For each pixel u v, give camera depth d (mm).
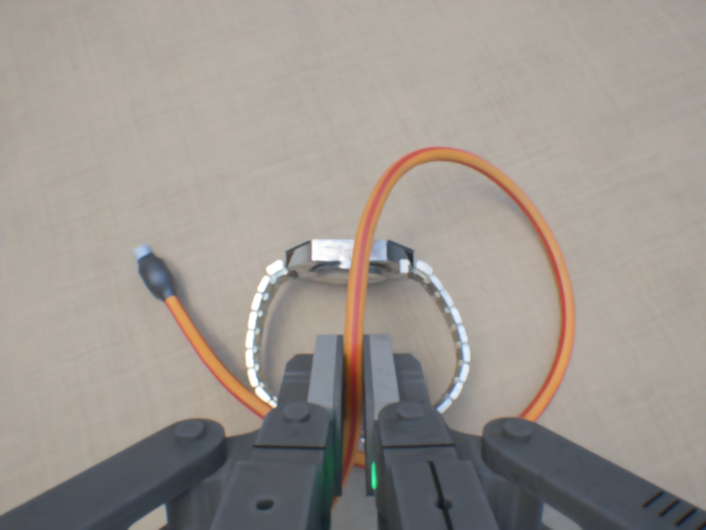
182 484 95
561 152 223
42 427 192
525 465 94
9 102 239
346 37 245
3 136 233
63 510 84
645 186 217
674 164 220
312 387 121
